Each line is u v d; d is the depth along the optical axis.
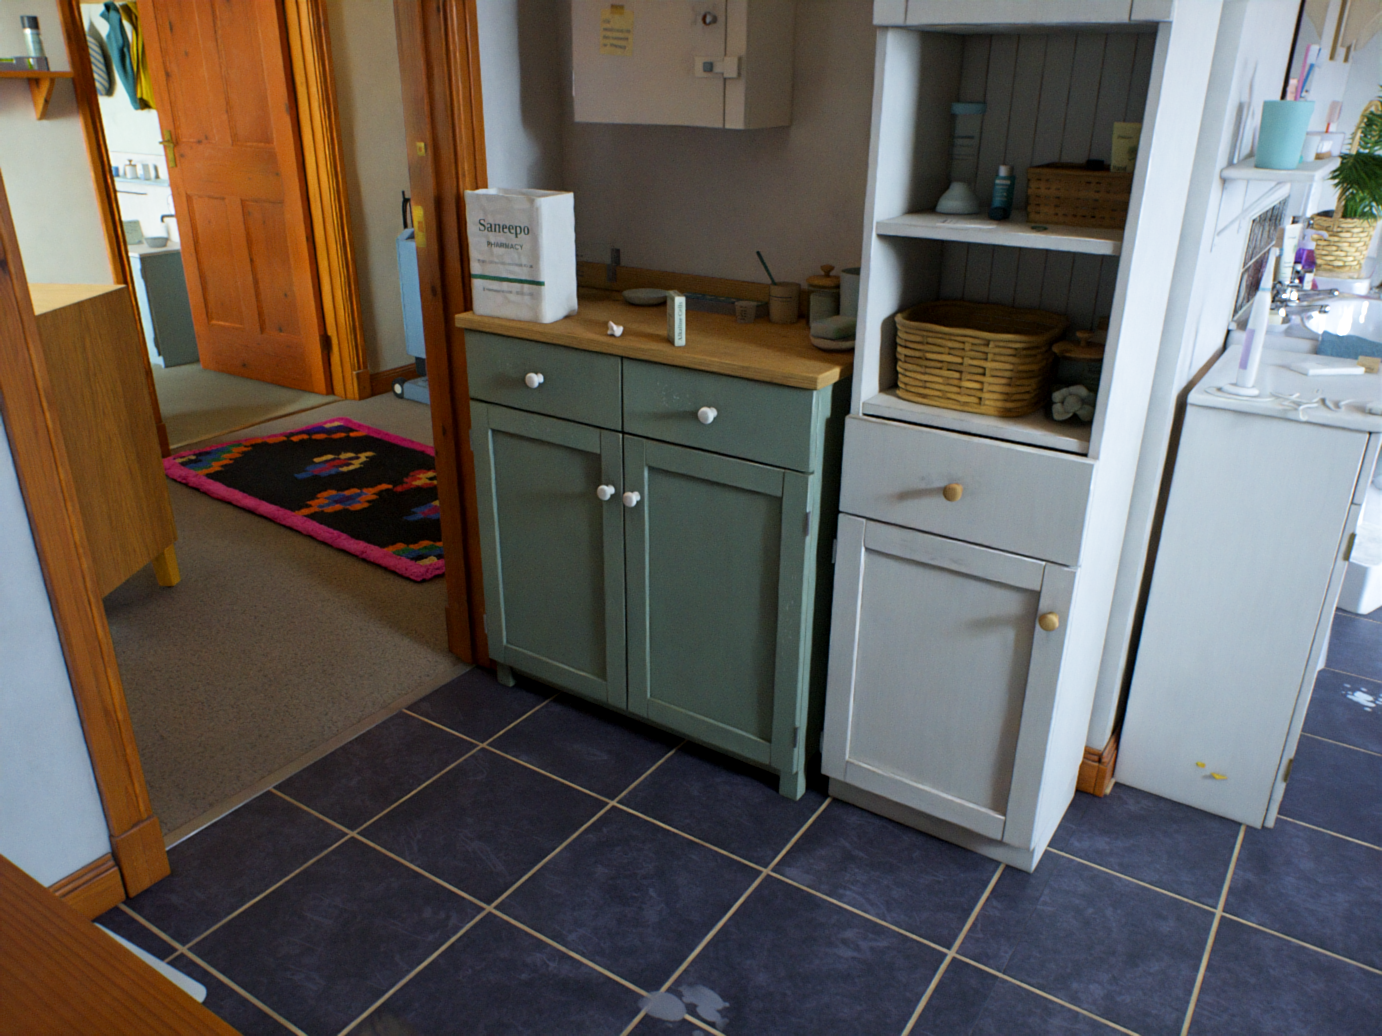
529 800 2.055
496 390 2.114
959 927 1.758
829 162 1.978
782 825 1.993
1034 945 1.723
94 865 1.746
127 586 2.887
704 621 2.021
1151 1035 1.563
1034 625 1.684
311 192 4.247
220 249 4.620
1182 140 1.529
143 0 4.329
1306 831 1.989
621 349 1.892
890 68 1.551
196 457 3.775
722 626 2.000
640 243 2.271
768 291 2.120
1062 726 1.799
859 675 1.905
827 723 1.970
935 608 1.773
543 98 2.221
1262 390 1.822
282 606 2.787
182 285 4.967
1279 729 1.913
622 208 2.268
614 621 2.143
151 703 2.357
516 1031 1.561
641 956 1.695
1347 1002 1.622
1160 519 2.005
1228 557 1.864
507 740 2.239
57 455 1.540
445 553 2.454
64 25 3.250
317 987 1.632
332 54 4.063
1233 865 1.904
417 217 2.152
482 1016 1.585
